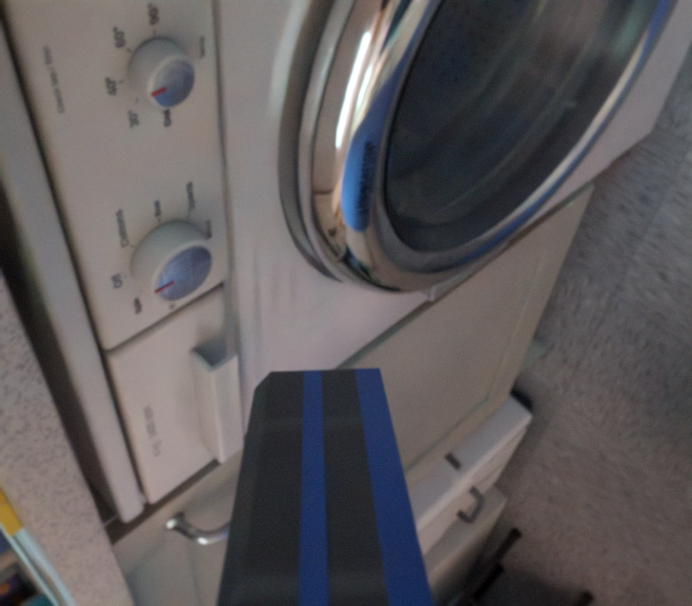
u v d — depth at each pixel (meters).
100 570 0.573
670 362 1.249
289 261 0.585
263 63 0.437
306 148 0.482
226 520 0.811
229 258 0.522
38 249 0.400
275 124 0.477
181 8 0.370
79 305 0.447
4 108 0.338
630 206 1.152
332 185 0.495
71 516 0.499
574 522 1.680
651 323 1.237
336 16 0.434
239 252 0.531
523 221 0.753
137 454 0.592
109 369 0.509
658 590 1.583
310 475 0.068
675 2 0.690
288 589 0.054
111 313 0.468
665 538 1.482
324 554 0.057
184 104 0.408
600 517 1.601
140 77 0.364
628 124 0.959
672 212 1.104
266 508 0.063
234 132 0.455
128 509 0.635
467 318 0.972
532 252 0.971
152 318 0.500
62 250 0.412
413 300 0.803
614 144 0.960
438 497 1.397
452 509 1.507
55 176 0.381
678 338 1.213
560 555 1.791
